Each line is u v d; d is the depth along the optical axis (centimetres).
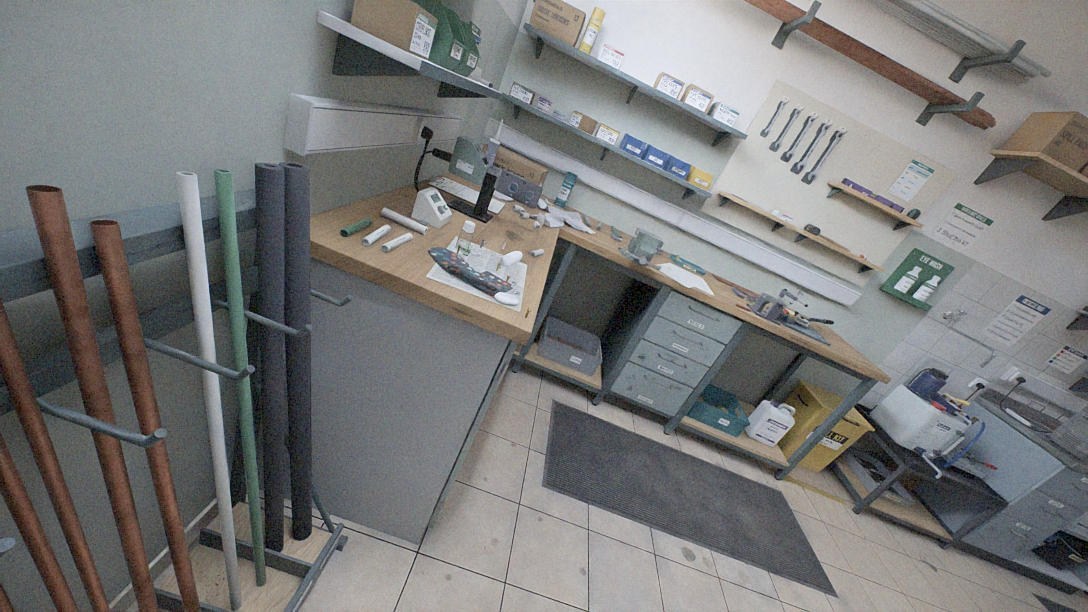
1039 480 232.3
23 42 38.6
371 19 73.8
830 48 203.0
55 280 40.8
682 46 207.3
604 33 207.5
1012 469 245.0
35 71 40.2
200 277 57.2
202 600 91.9
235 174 69.8
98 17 43.2
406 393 103.2
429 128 136.1
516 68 217.0
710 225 239.8
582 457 192.8
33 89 40.6
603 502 174.3
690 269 232.9
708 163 229.4
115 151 50.2
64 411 46.2
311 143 79.6
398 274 89.3
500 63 202.8
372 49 80.4
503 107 225.3
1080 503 234.6
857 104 212.1
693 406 235.8
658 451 221.6
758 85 211.9
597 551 153.0
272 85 69.6
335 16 77.3
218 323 81.4
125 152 51.3
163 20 49.3
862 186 225.7
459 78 95.7
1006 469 247.6
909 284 241.8
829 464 293.7
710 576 164.9
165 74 52.1
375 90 101.7
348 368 101.3
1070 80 201.2
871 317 260.3
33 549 45.5
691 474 216.1
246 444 78.0
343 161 101.0
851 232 236.4
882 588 202.3
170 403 77.7
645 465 206.7
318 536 112.4
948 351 265.5
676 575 158.5
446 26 85.5
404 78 113.6
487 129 227.0
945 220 232.3
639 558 158.1
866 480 265.2
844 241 238.8
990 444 259.9
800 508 231.8
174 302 64.4
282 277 72.3
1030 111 207.8
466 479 156.2
